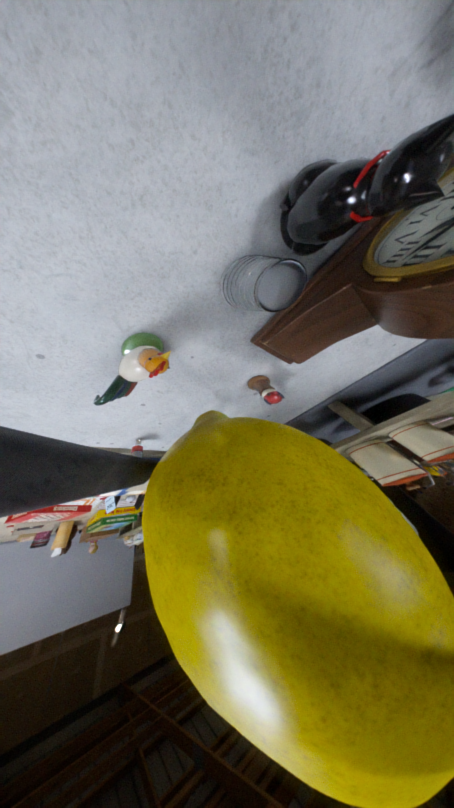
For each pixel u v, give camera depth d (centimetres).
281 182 18.0
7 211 16.1
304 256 23.6
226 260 22.2
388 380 54.3
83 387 33.3
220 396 43.9
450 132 10.0
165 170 16.0
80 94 12.7
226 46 12.4
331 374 45.9
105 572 165.3
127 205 17.2
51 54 11.6
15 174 14.7
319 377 45.9
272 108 14.7
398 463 45.2
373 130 16.6
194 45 12.2
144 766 245.4
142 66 12.4
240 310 27.7
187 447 5.3
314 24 12.4
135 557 498.8
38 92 12.4
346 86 14.5
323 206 15.3
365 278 19.0
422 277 15.0
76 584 151.5
